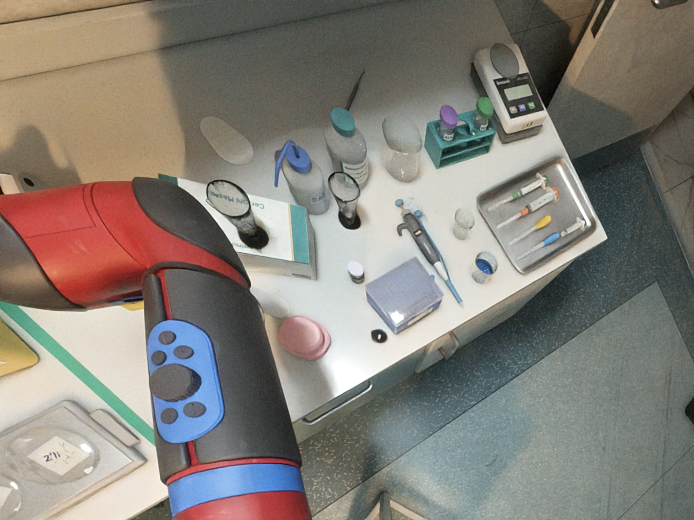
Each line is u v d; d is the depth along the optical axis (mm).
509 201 906
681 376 2414
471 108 849
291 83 694
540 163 912
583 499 2122
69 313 586
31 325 569
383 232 784
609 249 2079
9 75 537
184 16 591
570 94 1168
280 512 303
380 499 1509
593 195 2005
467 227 864
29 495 566
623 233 2115
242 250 616
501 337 1821
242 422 301
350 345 771
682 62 1411
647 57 1230
